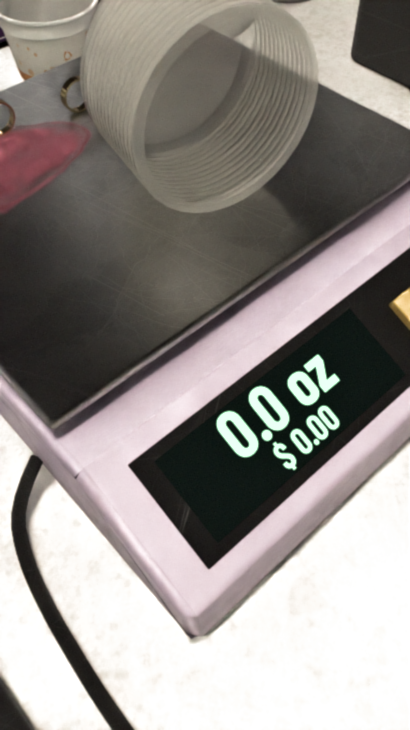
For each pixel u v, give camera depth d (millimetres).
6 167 369
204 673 277
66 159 374
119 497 266
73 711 269
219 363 298
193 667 279
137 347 288
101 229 336
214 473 279
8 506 326
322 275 332
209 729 264
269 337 309
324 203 346
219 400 291
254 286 313
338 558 307
